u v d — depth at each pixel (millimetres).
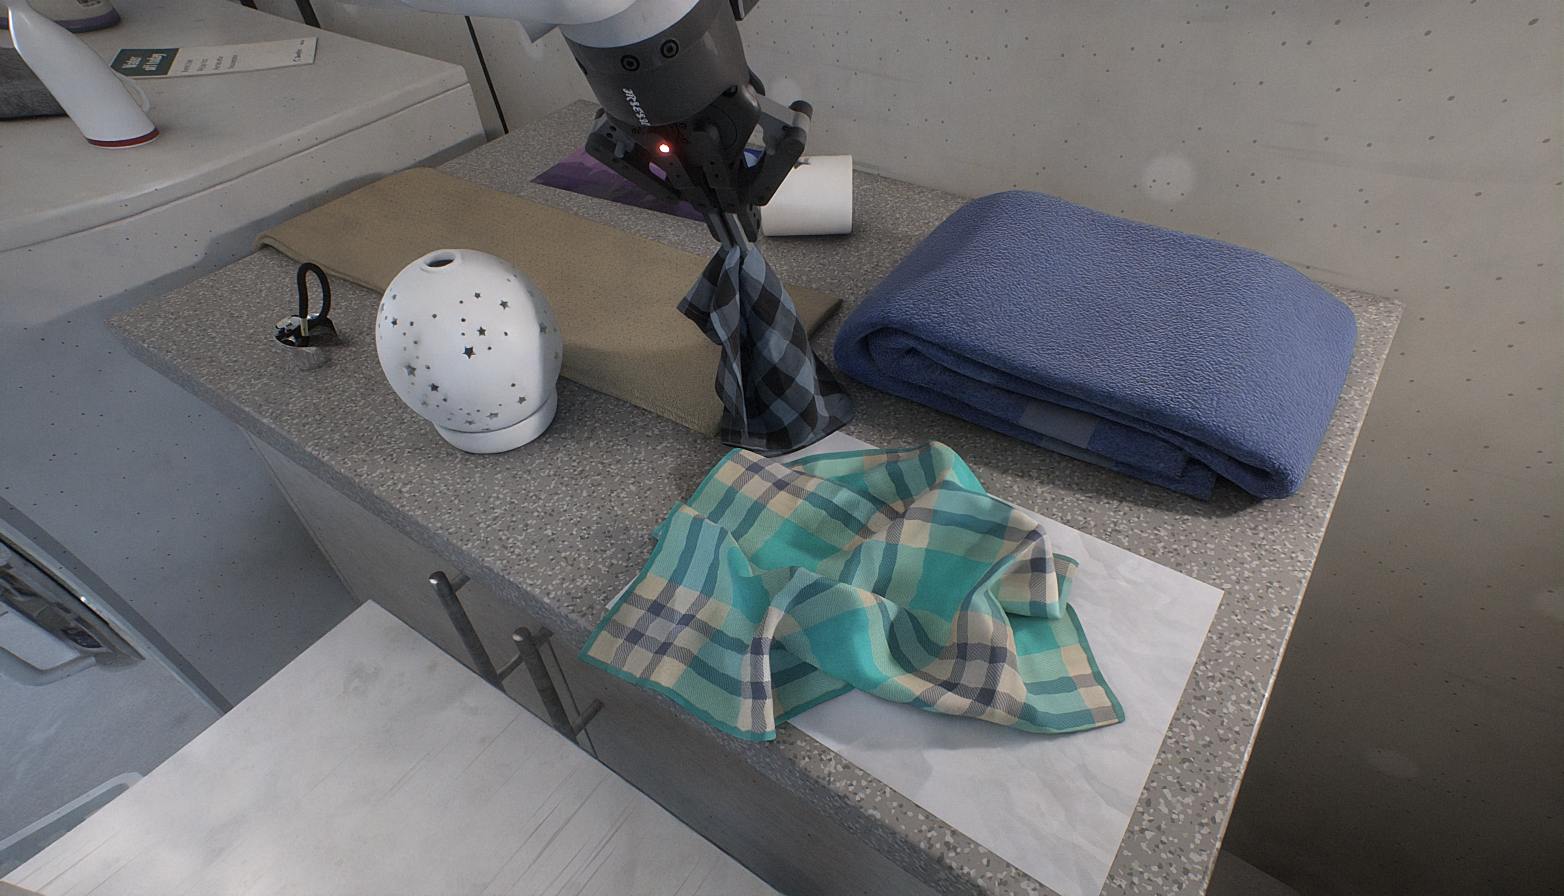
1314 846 1127
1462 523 760
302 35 1148
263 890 434
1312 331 587
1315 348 578
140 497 917
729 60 382
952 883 392
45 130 909
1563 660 793
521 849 440
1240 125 671
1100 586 490
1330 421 580
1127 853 383
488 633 795
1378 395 733
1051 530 523
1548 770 871
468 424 566
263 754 489
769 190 452
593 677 680
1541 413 680
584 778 466
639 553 528
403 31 1240
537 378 565
